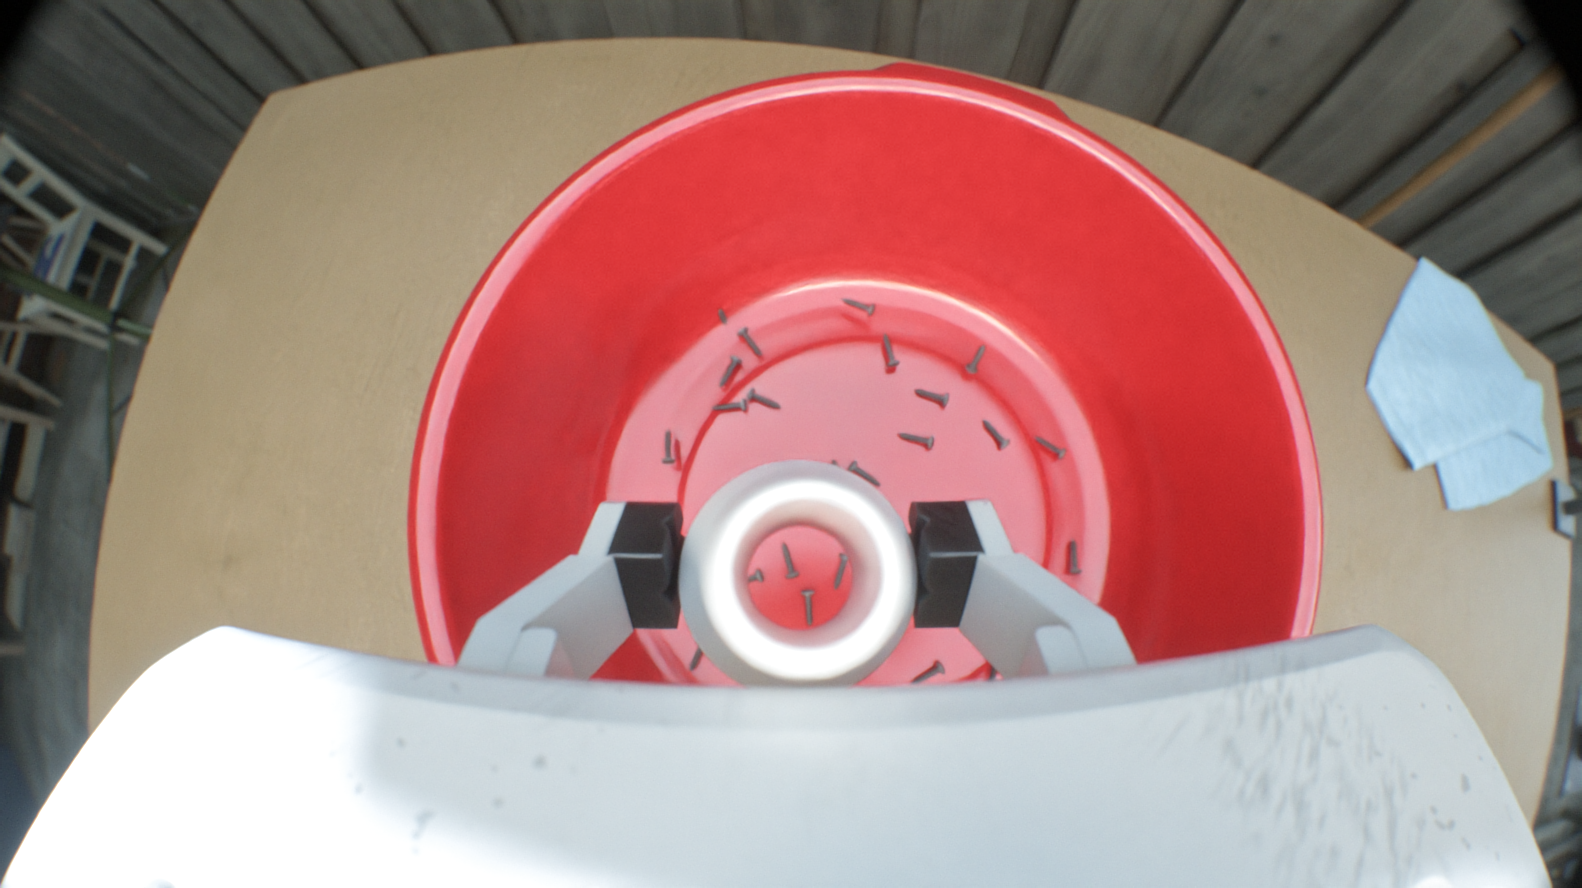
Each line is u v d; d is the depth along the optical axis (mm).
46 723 1085
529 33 742
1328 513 306
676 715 56
